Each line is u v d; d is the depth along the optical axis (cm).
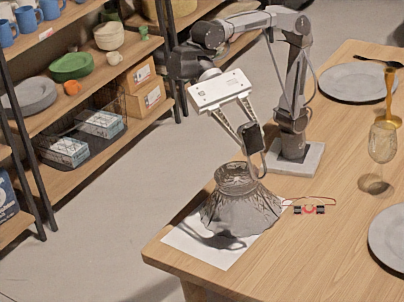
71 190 319.8
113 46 318.4
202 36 147.9
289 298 145.4
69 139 314.1
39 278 270.3
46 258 280.4
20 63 303.0
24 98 282.8
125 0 354.7
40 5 267.8
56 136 318.0
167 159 331.7
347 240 158.4
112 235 288.2
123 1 353.6
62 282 266.9
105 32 326.5
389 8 453.1
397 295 141.5
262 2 428.3
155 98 340.6
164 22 326.7
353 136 194.6
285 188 178.4
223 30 150.9
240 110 362.1
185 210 175.9
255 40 433.5
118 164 333.4
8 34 251.7
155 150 339.8
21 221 277.9
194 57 149.0
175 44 338.7
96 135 327.7
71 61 308.0
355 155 186.7
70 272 271.4
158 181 317.3
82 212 304.3
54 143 312.9
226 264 157.0
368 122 199.8
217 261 158.2
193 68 148.7
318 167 184.2
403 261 147.4
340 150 189.6
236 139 142.7
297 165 183.4
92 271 270.5
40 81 291.6
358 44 244.1
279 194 176.6
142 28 329.3
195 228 169.3
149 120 334.9
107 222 296.1
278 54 412.7
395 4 457.9
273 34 425.1
